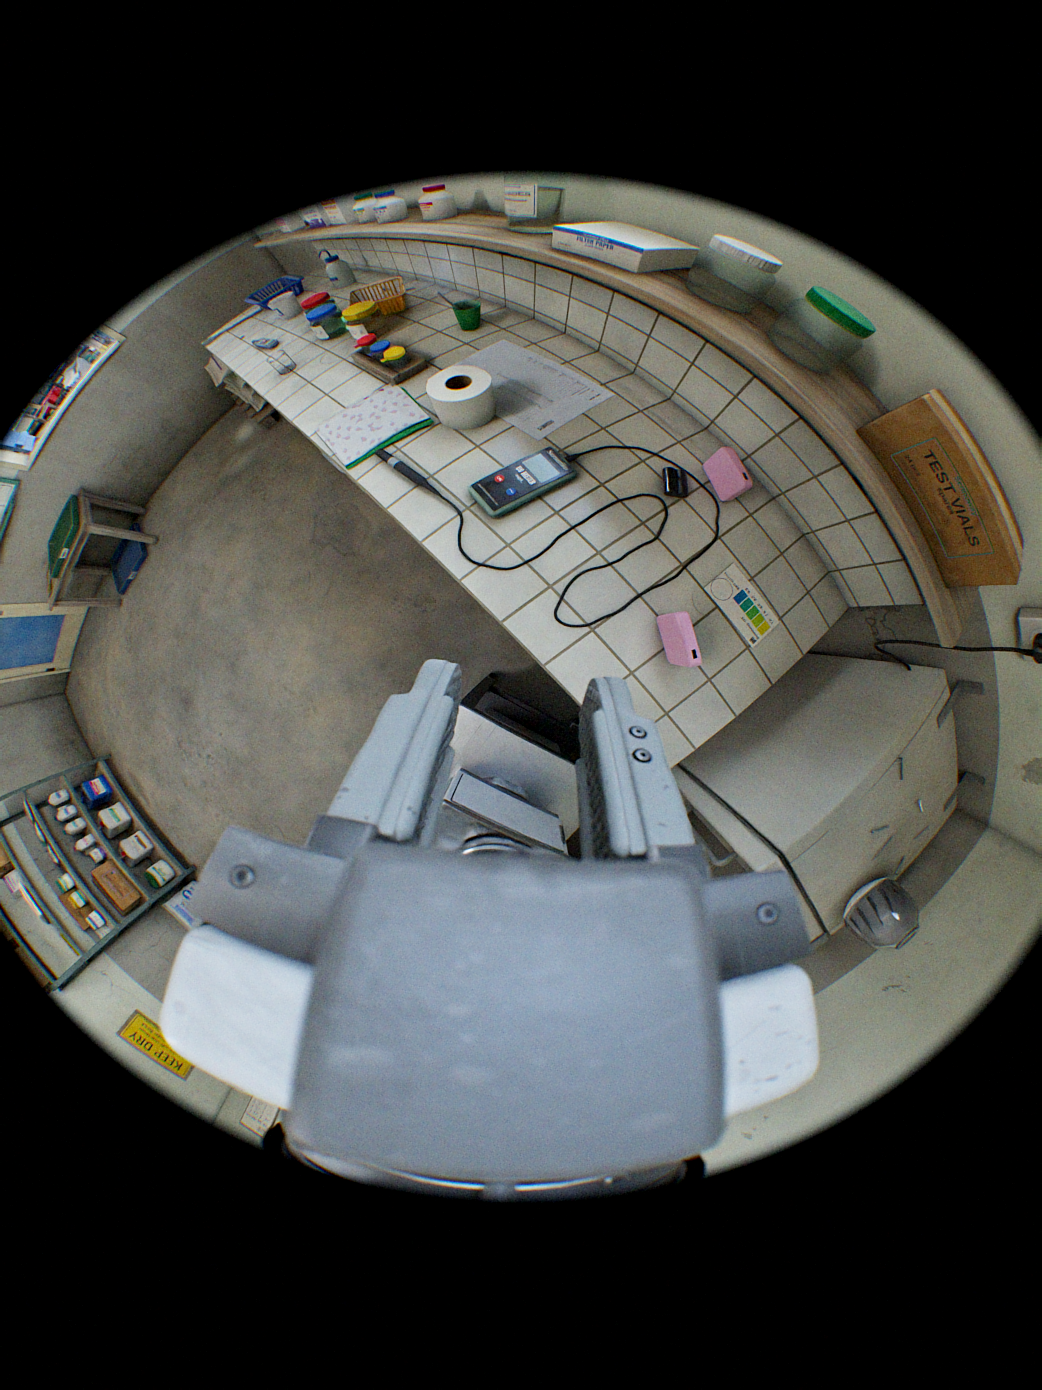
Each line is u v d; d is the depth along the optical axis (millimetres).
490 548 540
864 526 369
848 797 368
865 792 368
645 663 569
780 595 545
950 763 365
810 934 425
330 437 490
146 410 644
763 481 499
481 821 568
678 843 61
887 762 360
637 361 427
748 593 543
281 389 463
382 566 1357
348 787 66
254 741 1492
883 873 404
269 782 1528
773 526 523
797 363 163
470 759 799
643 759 81
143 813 1624
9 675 695
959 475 98
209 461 1224
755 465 479
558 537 532
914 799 375
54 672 1240
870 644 556
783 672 569
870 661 527
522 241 124
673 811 68
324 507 1307
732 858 484
